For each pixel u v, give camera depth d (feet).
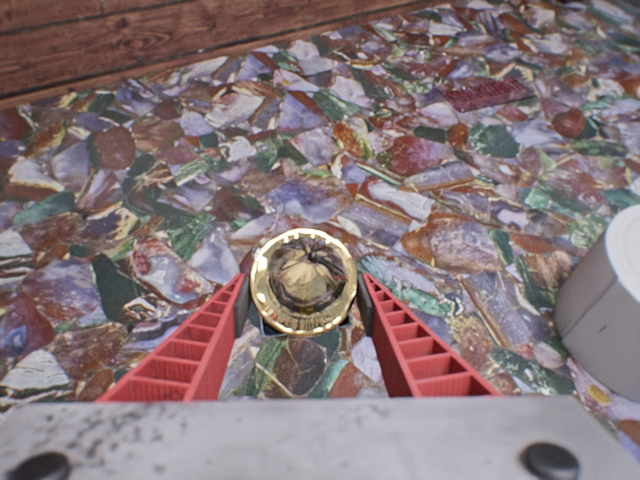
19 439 0.190
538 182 1.956
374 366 1.368
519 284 1.598
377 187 1.877
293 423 0.203
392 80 2.422
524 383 1.361
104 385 1.283
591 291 1.318
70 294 1.466
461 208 1.826
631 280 1.195
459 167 1.990
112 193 1.767
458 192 1.886
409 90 2.368
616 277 1.216
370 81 2.403
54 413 0.207
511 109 2.309
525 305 1.542
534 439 0.195
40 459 0.171
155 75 2.319
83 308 1.436
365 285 0.553
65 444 0.187
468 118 2.235
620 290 1.200
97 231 1.641
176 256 1.589
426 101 2.311
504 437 0.196
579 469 0.171
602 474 0.176
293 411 0.211
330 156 1.987
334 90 2.327
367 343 1.416
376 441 0.192
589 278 1.334
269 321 0.548
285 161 1.948
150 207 1.731
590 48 2.796
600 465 0.180
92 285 1.493
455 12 3.018
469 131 2.166
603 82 2.538
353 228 1.722
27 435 0.192
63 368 1.308
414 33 2.788
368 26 2.812
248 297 0.561
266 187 1.838
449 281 1.588
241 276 0.573
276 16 2.485
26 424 0.199
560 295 1.517
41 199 1.725
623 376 1.299
